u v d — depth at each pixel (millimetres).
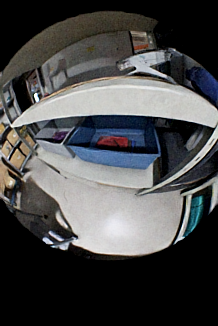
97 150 272
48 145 385
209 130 60
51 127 577
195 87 138
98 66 1011
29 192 521
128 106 61
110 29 112
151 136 334
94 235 280
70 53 776
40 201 482
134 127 485
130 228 333
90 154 318
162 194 531
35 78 2336
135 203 538
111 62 930
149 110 59
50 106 75
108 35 494
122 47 678
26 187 566
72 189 691
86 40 575
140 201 543
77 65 1001
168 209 378
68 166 392
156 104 53
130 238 227
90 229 340
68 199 594
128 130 512
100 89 55
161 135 477
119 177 328
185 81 690
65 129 645
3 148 356
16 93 1386
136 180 304
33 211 294
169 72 768
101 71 1079
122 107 63
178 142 406
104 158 316
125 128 507
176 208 341
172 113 54
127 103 60
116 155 274
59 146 340
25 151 913
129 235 263
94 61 940
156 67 268
